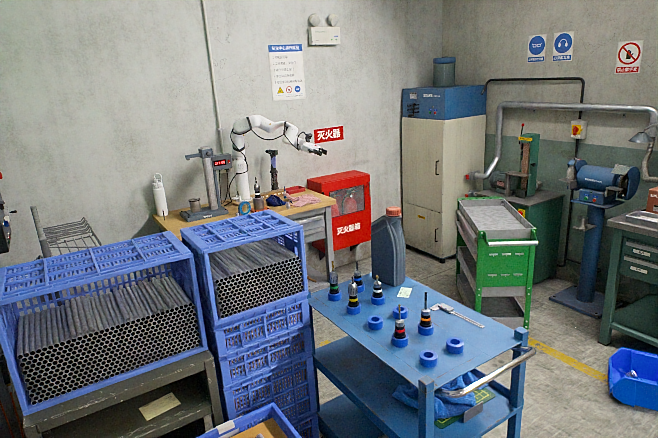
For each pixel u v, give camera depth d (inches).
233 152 132.30
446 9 169.28
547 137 146.19
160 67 123.32
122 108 120.60
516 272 115.22
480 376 74.38
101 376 62.29
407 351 63.26
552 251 148.76
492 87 159.58
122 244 70.77
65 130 114.81
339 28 147.43
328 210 136.23
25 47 106.78
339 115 157.12
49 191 115.92
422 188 168.47
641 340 108.56
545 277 150.03
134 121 122.87
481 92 159.42
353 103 159.08
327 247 139.38
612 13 122.95
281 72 142.07
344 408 87.51
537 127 148.39
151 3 118.73
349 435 80.99
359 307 73.54
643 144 123.27
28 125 110.46
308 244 162.25
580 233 143.60
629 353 103.15
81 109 115.64
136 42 118.89
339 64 152.63
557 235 148.20
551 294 142.64
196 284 65.80
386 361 61.38
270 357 74.32
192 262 64.73
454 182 162.34
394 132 171.81
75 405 58.82
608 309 113.46
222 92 133.79
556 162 145.39
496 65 156.40
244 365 71.83
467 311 72.51
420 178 168.25
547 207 141.50
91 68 114.81
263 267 69.78
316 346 122.87
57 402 59.16
